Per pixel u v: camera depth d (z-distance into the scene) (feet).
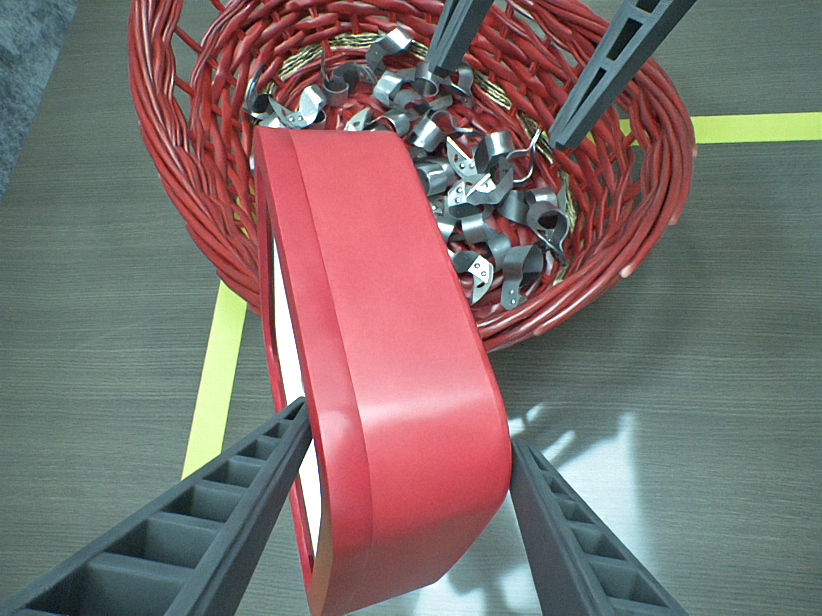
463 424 0.400
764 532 1.184
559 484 0.387
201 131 1.417
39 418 1.512
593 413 1.322
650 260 1.442
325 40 1.688
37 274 1.690
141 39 1.335
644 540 1.210
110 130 1.867
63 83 1.981
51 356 1.578
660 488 1.243
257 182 0.583
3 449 1.493
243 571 0.263
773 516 1.193
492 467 0.407
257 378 1.469
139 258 1.660
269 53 1.627
